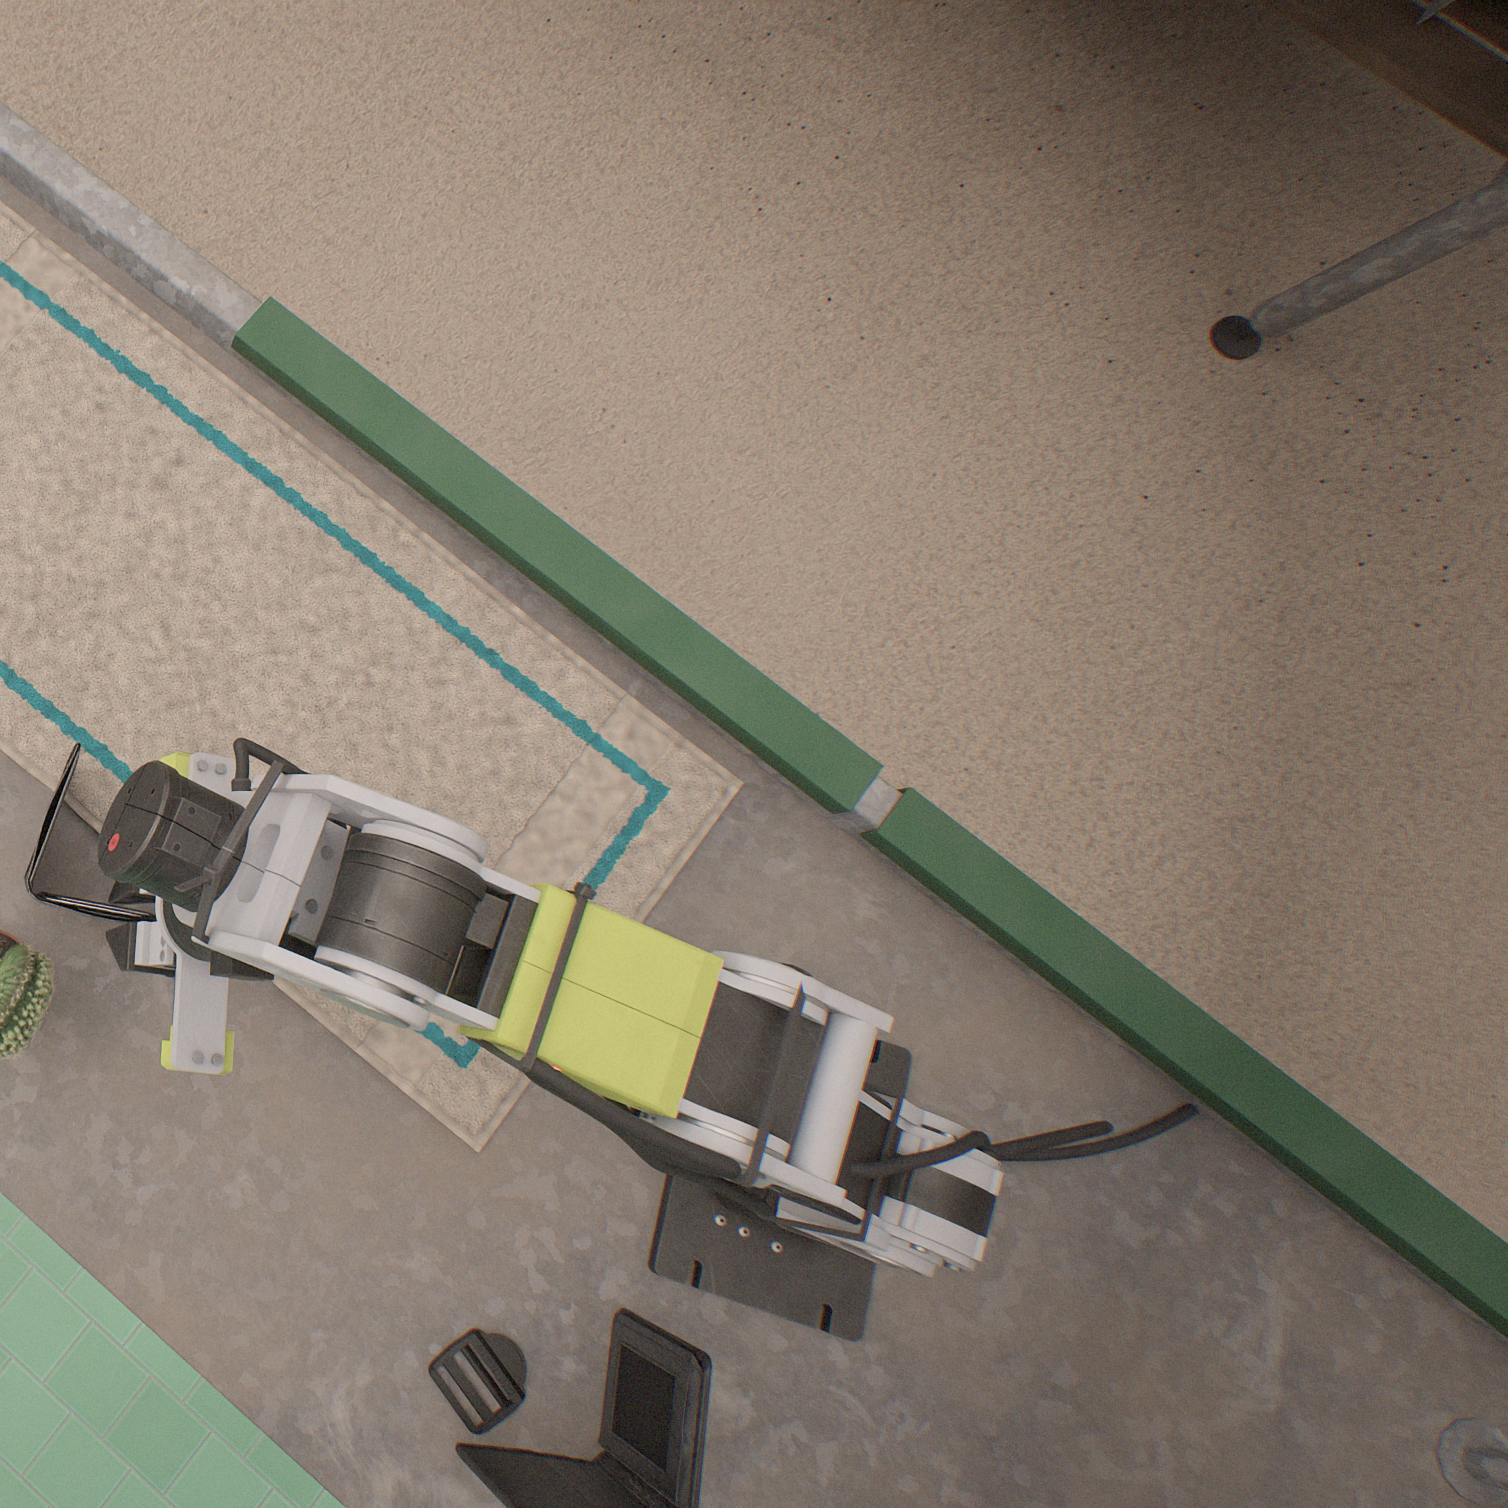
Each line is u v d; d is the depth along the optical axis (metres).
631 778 0.876
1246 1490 0.790
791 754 0.847
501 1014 0.520
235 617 0.898
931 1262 0.676
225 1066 0.677
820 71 1.817
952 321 1.737
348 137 1.790
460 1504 0.786
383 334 1.728
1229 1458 0.794
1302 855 1.589
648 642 0.863
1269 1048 1.541
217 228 1.759
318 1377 0.800
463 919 0.523
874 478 1.689
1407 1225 0.789
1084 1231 0.821
